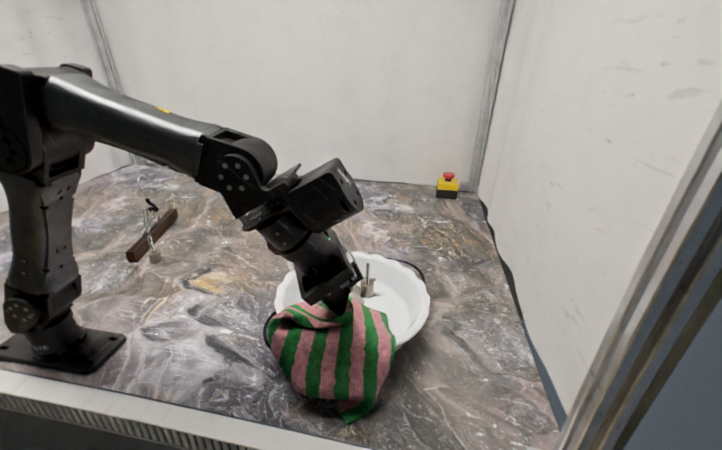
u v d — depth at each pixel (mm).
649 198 347
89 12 1222
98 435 937
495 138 1038
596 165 437
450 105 1135
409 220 1008
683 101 317
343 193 355
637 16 389
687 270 258
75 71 384
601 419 330
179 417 469
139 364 544
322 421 461
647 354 293
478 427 455
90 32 1254
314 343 479
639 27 382
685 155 309
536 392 502
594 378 334
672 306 271
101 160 1352
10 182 399
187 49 1243
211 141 348
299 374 453
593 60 478
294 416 467
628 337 289
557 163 562
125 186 1248
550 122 624
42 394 503
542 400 491
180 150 356
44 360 540
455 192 1139
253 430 453
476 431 450
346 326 516
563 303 498
